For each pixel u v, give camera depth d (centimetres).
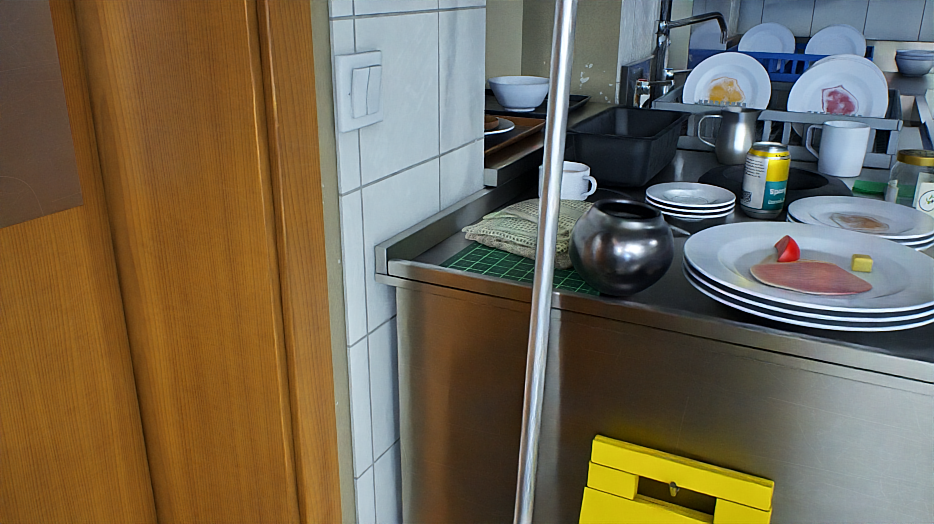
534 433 93.0
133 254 92.3
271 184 81.2
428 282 98.1
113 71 84.4
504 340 95.5
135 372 99.2
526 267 103.0
